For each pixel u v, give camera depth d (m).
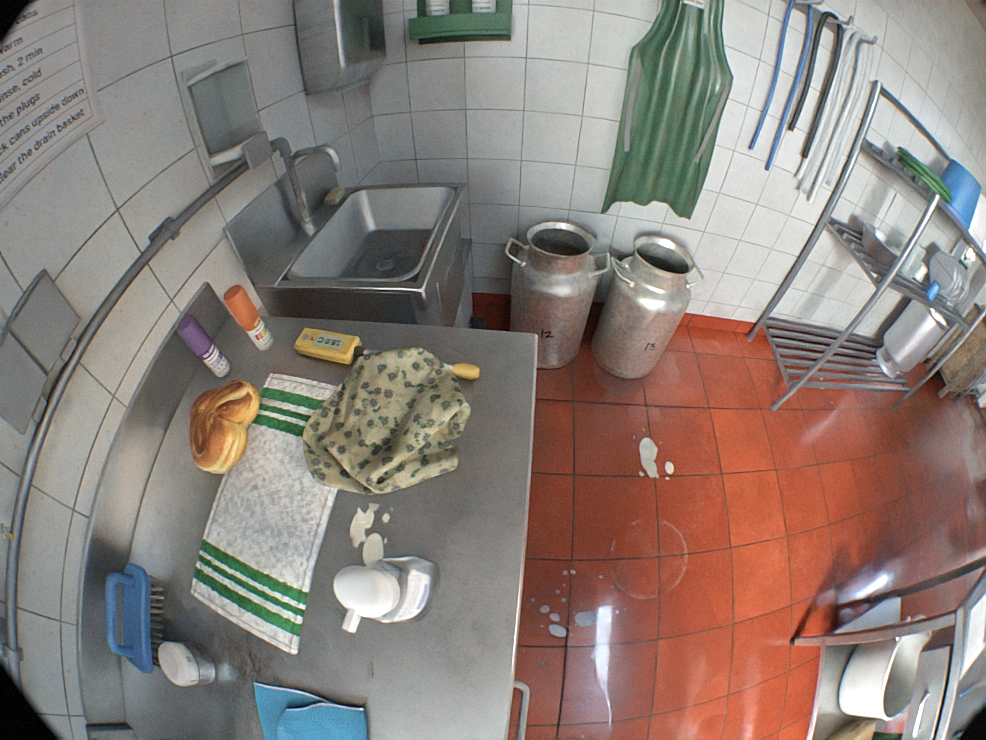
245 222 0.545
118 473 0.256
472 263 1.565
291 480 0.358
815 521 1.035
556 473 1.258
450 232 0.765
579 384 1.508
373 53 0.664
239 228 0.531
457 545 0.333
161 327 0.379
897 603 0.482
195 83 0.273
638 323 1.258
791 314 1.562
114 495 0.238
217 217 0.474
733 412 1.417
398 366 0.455
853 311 1.434
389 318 0.674
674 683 0.713
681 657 0.779
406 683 0.228
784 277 1.377
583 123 1.005
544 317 1.295
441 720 0.202
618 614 0.917
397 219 0.936
